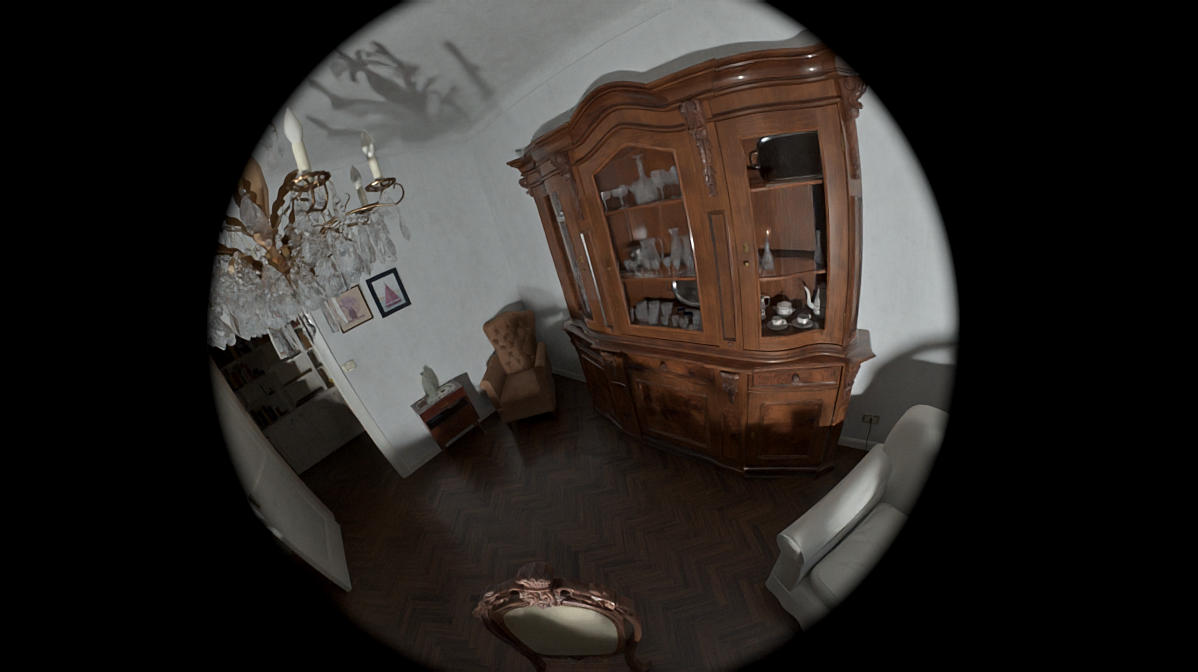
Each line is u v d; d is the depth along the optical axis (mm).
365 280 2361
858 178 947
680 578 1393
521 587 737
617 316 2061
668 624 1177
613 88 1223
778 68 852
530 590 716
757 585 1207
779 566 1059
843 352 1276
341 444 3537
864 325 1386
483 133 2686
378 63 1138
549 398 2929
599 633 720
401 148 2409
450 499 2363
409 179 2537
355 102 1393
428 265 2803
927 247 992
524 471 2510
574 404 3234
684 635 1102
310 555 1421
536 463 2568
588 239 1883
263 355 2921
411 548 1926
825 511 979
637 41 1425
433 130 2434
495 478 2503
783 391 1479
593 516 1946
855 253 1076
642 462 2281
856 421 1624
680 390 1896
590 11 1271
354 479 2826
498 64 1653
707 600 1232
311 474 3037
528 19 1229
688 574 1400
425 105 1872
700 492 1879
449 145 2765
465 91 1897
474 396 3305
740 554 1401
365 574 1713
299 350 3342
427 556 1847
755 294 1360
